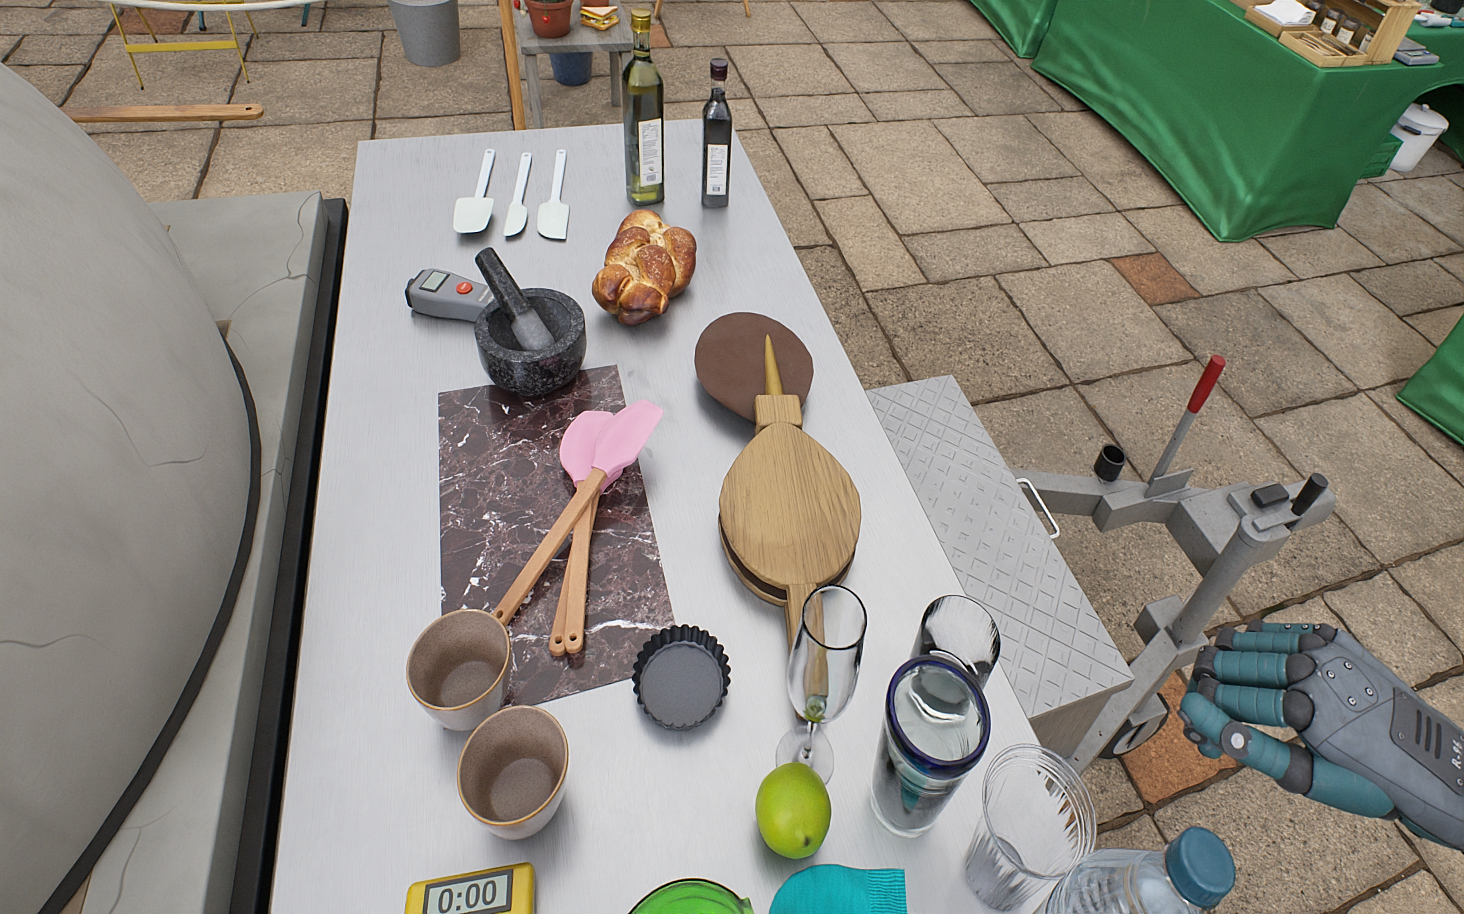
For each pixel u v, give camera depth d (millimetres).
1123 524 1804
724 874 669
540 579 837
